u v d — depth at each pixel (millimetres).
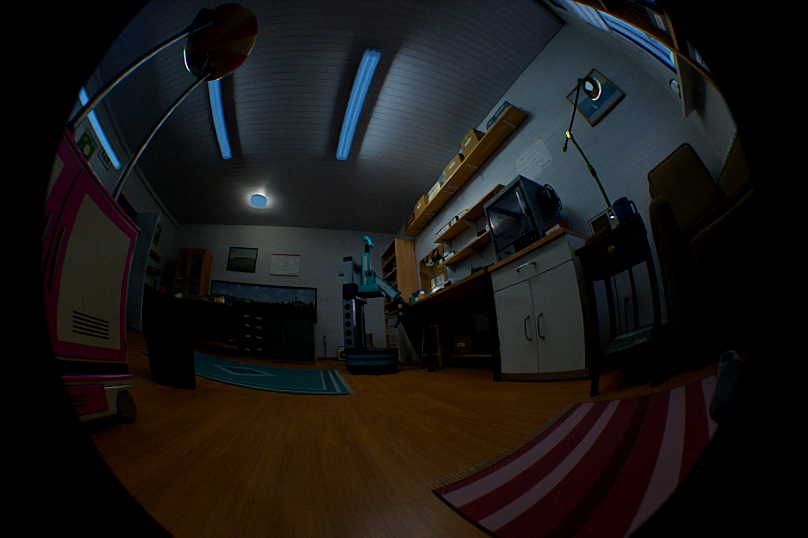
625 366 450
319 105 1901
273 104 1699
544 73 1179
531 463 249
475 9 798
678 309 167
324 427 649
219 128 1571
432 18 980
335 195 3574
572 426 321
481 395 973
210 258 3337
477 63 1461
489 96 1872
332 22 936
